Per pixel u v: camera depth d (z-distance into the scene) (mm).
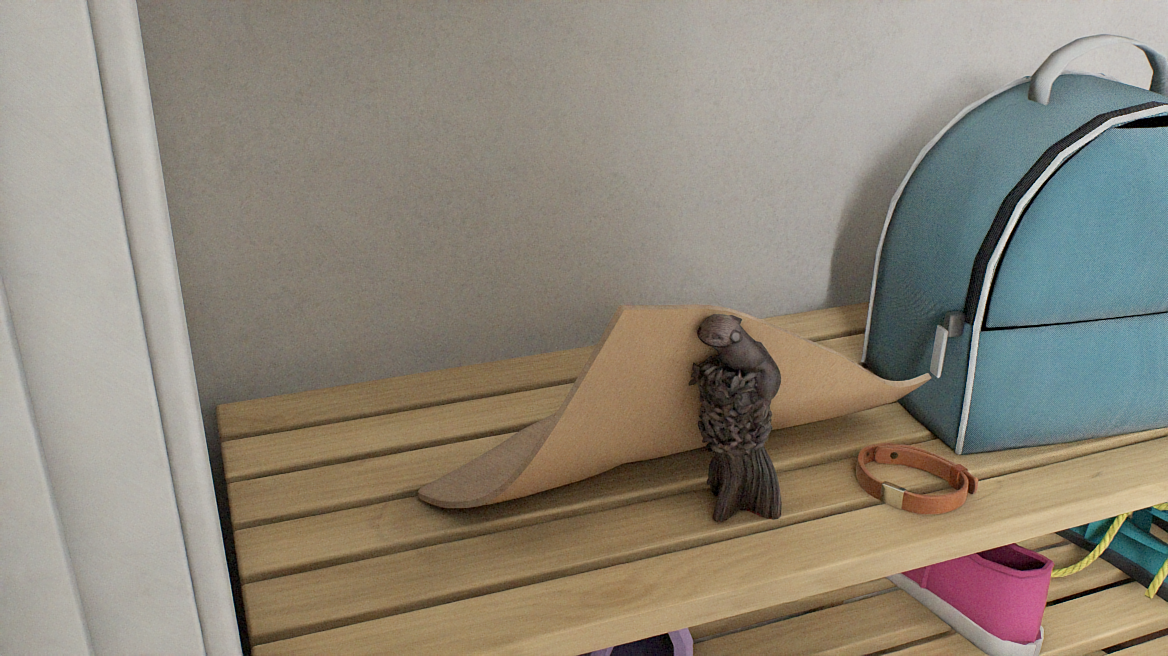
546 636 573
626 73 813
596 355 580
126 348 400
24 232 371
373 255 804
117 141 377
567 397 593
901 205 779
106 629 446
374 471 708
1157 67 752
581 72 801
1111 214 682
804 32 851
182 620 457
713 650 856
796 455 731
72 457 410
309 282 796
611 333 575
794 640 867
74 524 422
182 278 761
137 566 439
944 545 654
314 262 790
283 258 781
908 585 913
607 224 862
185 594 453
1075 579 936
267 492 685
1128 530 933
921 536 652
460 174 801
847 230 947
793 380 679
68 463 411
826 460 736
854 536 651
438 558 628
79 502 419
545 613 587
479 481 687
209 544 456
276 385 820
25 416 385
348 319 819
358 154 768
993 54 923
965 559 857
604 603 595
